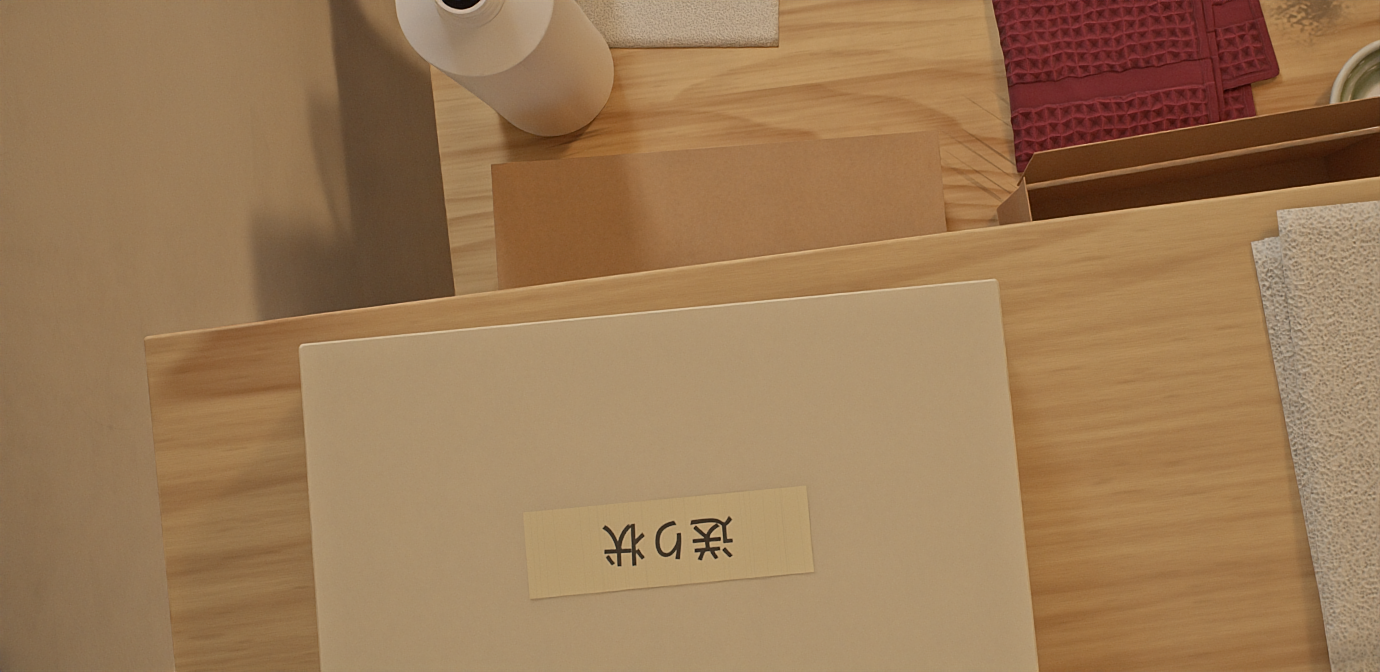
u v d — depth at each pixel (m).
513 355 0.412
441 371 0.412
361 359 0.412
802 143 0.842
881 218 0.839
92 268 0.654
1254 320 0.453
